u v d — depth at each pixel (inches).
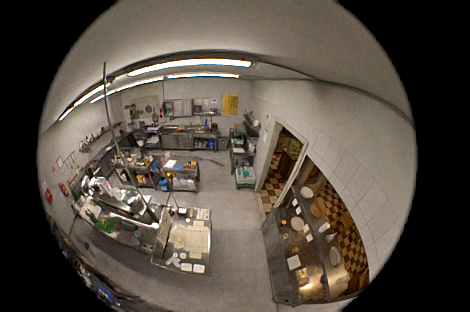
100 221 42.10
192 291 43.83
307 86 44.20
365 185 17.52
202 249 50.94
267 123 98.79
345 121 26.09
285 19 6.32
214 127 186.09
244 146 145.49
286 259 43.52
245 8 5.85
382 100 7.97
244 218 102.12
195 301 36.48
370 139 16.13
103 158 106.18
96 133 103.48
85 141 79.79
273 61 30.23
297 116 56.73
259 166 121.71
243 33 13.66
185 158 116.53
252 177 128.36
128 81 60.23
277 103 80.03
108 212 51.32
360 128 19.83
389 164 8.60
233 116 186.98
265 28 10.39
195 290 45.02
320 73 24.65
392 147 7.33
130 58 17.56
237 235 87.76
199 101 169.44
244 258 70.60
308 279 29.08
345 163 27.11
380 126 11.38
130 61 19.95
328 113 34.15
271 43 16.06
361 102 17.13
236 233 89.31
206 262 45.02
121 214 41.76
